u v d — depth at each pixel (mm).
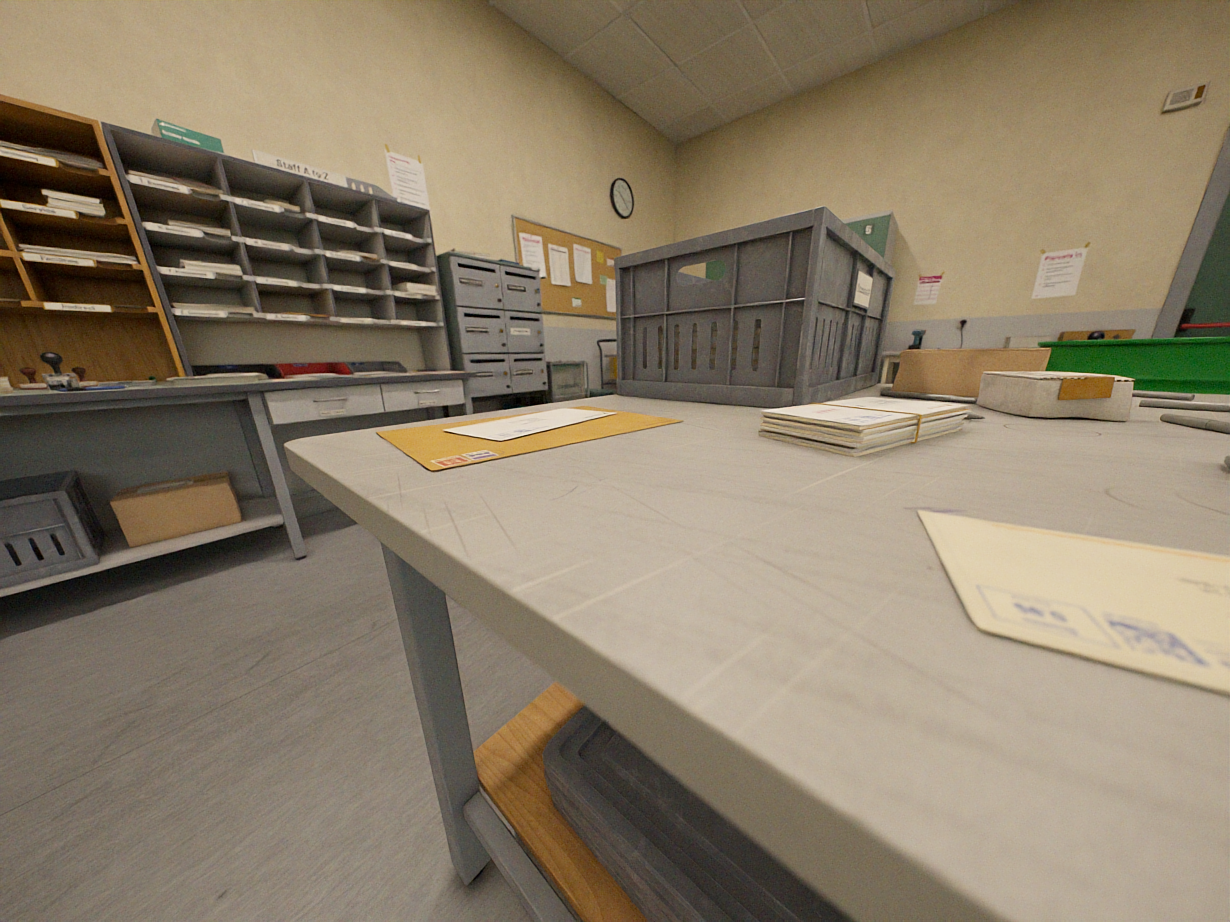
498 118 2593
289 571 1589
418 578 474
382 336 2261
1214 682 104
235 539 1878
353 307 2128
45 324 1415
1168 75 2199
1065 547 175
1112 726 94
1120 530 194
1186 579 150
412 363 2414
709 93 3293
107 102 1449
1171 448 345
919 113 2872
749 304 606
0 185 1281
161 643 1197
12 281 1352
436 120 2308
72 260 1251
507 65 2580
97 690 1030
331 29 1888
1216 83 2114
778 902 397
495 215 2692
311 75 1861
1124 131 2332
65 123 1232
